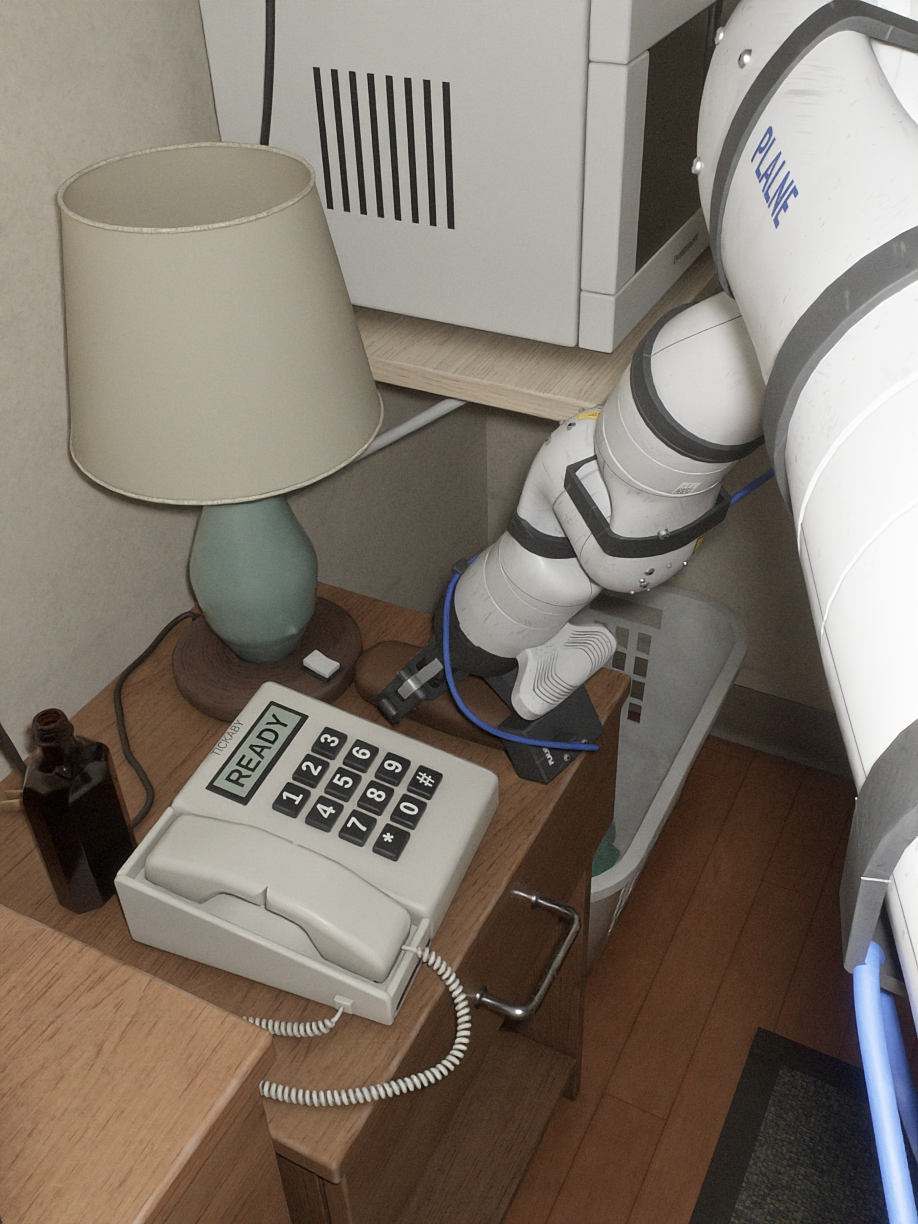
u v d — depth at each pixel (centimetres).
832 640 22.5
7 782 92.7
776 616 168.3
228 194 86.7
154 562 112.7
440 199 93.9
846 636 21.8
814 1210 128.3
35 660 101.8
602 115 84.2
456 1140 126.6
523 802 89.3
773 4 35.5
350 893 75.0
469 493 174.2
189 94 100.5
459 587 81.4
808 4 33.8
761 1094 138.5
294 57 92.9
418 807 82.7
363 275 101.4
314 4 89.7
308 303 77.4
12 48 83.8
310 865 75.4
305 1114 70.7
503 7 83.3
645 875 164.1
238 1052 54.0
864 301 25.0
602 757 100.0
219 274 73.1
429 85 89.0
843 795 174.4
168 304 73.6
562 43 82.7
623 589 67.4
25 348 91.7
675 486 57.9
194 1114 51.8
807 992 149.2
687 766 142.7
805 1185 130.4
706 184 38.4
